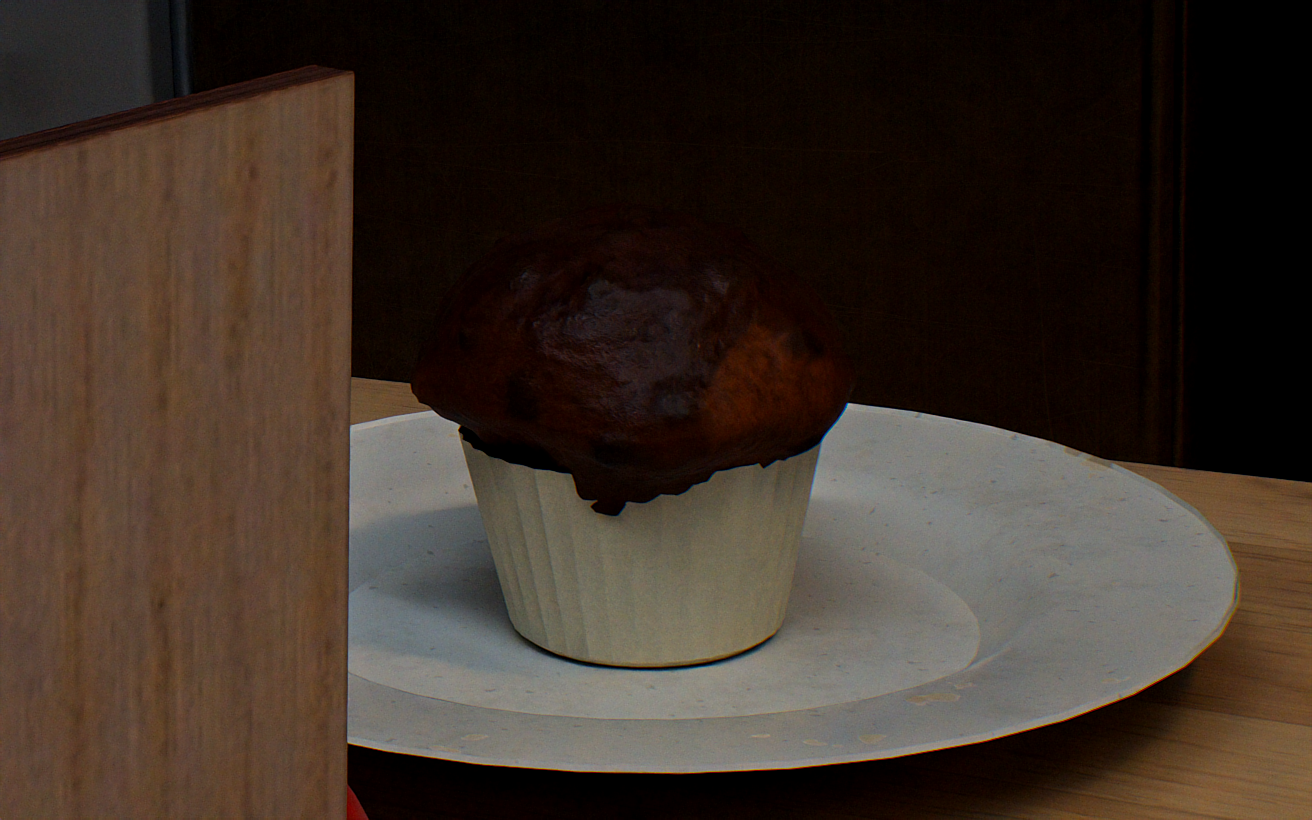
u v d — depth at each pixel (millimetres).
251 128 334
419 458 678
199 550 341
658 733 535
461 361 583
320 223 343
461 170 2650
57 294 321
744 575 585
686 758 522
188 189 330
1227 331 2553
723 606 586
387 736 537
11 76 2857
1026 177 2415
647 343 569
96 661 335
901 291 2483
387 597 634
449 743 533
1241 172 2553
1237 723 568
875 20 2446
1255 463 2647
